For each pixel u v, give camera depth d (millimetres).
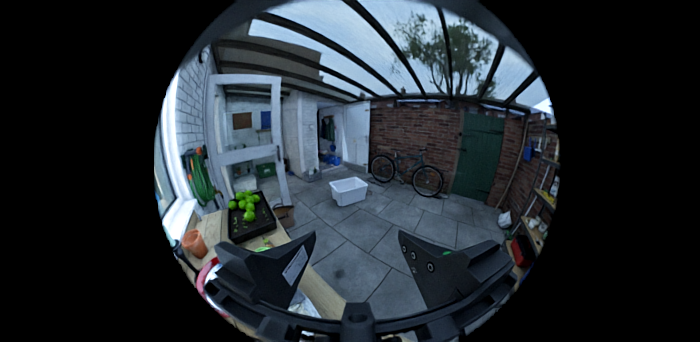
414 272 68
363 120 3200
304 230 1428
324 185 2748
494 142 1464
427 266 57
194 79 319
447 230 1343
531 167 738
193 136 462
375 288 761
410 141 2649
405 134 2690
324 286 266
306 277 287
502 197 1322
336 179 3093
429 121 2271
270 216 496
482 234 1082
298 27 667
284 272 53
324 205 2018
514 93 748
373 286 781
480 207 1666
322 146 4912
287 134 3191
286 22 567
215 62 646
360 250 1194
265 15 404
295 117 2650
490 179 1611
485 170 1672
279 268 50
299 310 157
